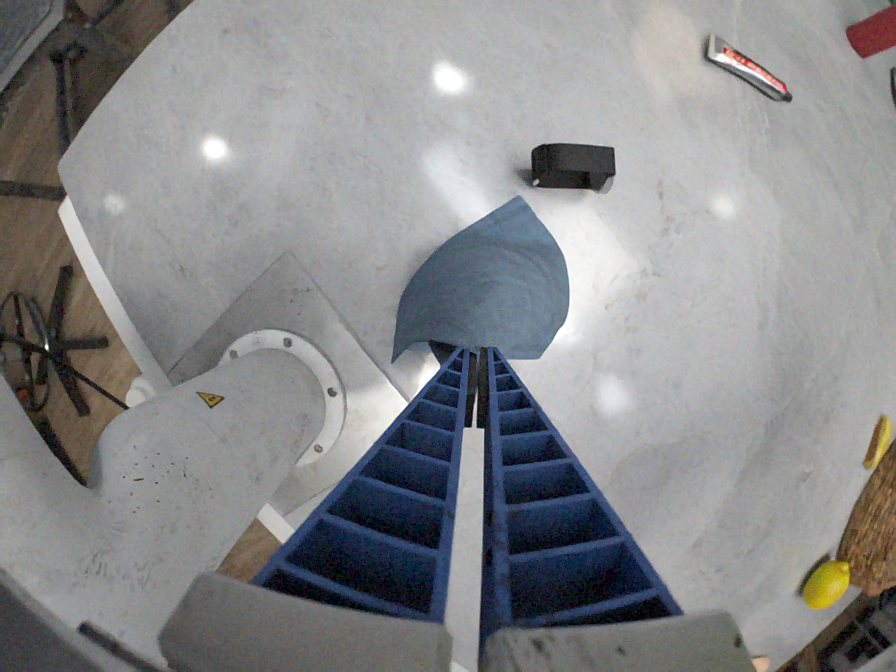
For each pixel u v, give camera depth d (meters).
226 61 0.306
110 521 0.099
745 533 0.367
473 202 0.323
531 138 0.313
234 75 0.308
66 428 1.388
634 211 0.319
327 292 0.338
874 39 0.214
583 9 0.290
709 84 0.295
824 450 0.348
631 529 0.365
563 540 0.056
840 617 1.512
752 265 0.321
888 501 0.301
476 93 0.308
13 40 0.385
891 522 0.284
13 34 0.382
